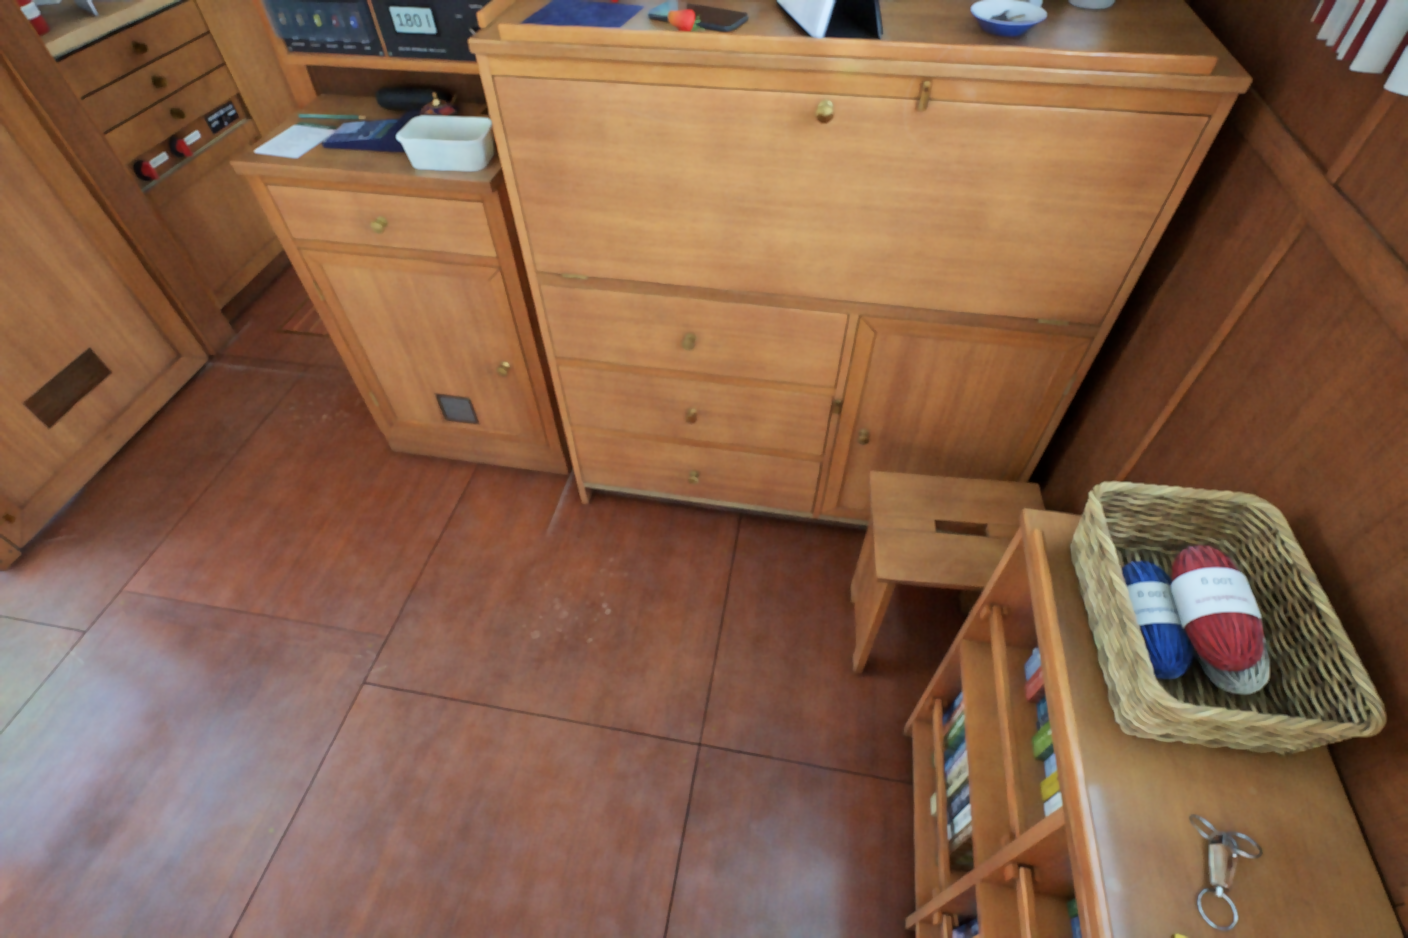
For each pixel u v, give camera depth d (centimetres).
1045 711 103.8
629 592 174.7
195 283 227.7
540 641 166.1
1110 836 65.1
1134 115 96.7
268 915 129.9
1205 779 68.3
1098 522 75.9
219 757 149.3
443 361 174.2
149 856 136.8
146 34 206.1
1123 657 69.4
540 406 179.7
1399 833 61.6
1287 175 87.3
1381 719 61.0
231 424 216.6
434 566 180.7
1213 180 104.9
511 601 173.5
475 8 134.1
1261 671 69.1
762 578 176.8
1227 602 67.4
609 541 185.1
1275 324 86.8
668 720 153.1
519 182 122.0
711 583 176.0
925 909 115.6
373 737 151.6
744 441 162.0
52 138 182.3
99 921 129.7
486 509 192.9
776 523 188.2
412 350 173.3
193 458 207.3
